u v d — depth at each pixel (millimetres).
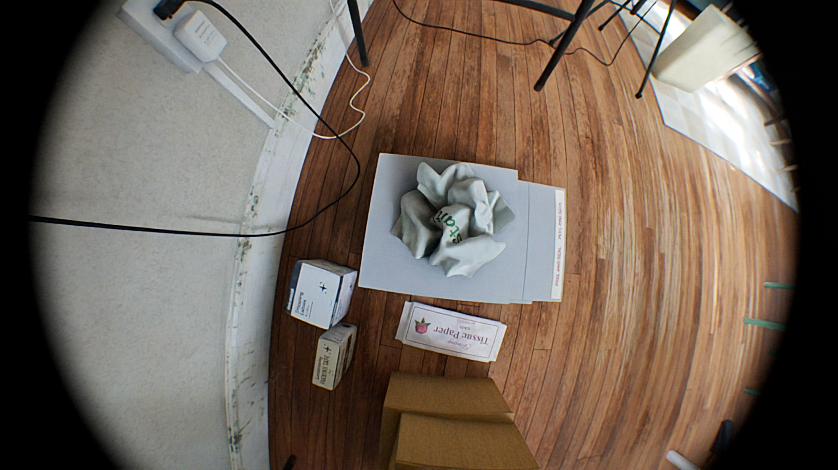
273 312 462
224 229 316
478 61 561
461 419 297
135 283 160
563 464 358
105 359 108
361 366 436
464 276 339
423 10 615
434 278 340
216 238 299
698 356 373
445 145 514
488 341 424
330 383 330
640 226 462
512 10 611
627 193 479
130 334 145
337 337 369
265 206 406
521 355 427
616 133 511
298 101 437
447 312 440
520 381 416
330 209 498
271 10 273
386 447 290
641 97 535
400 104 539
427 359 435
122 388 118
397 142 520
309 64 427
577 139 509
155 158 174
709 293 407
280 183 444
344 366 383
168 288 209
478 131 519
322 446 397
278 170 428
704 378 353
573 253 460
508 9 612
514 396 410
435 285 338
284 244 488
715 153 485
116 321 130
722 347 364
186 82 186
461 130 520
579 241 464
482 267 340
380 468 281
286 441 399
